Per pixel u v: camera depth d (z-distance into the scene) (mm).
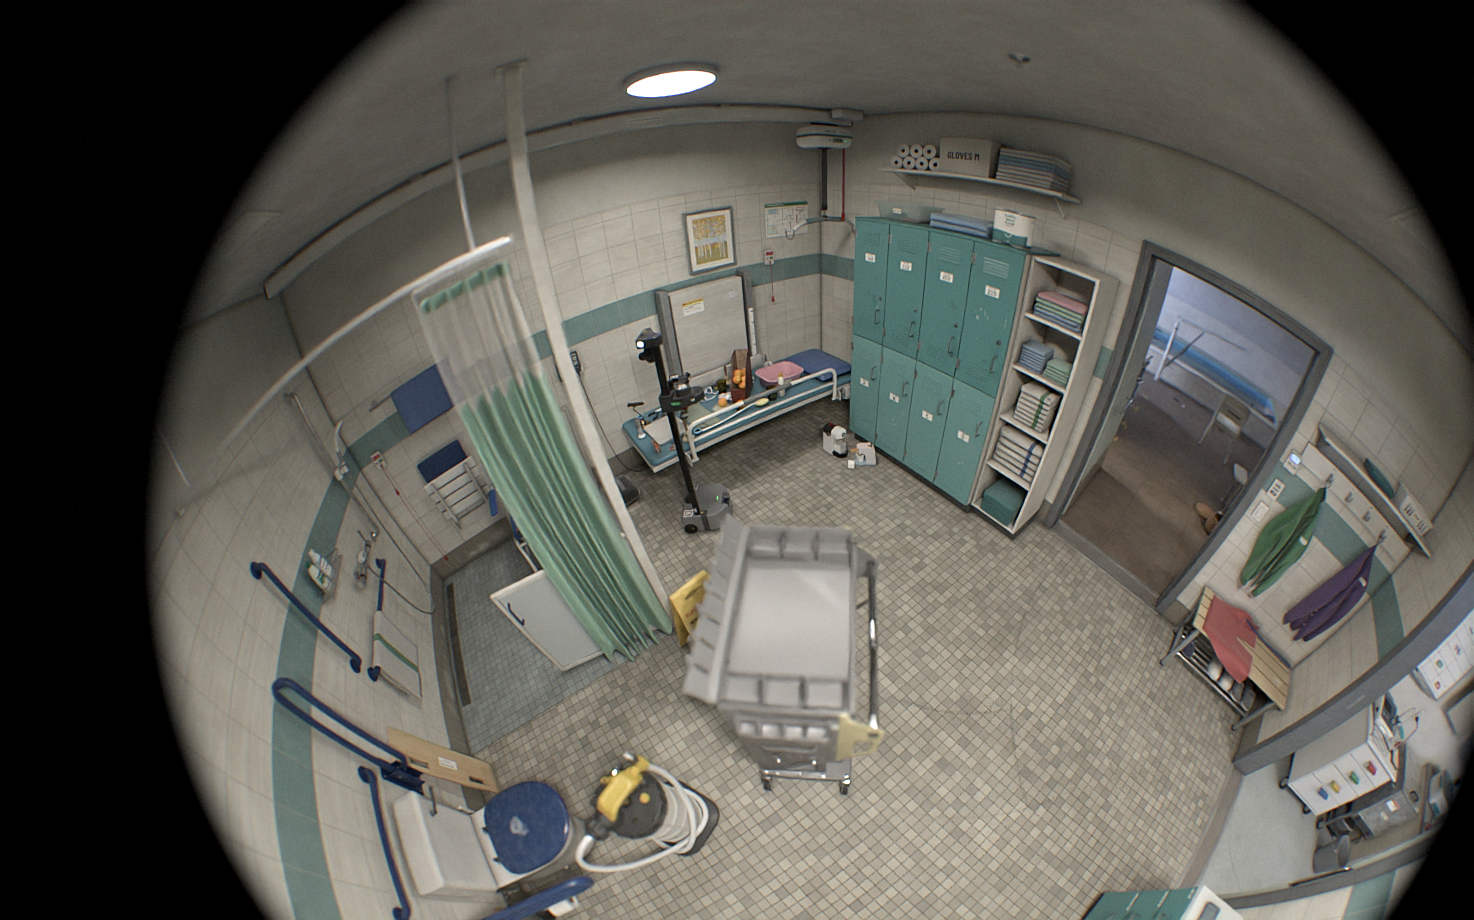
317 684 675
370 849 495
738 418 2818
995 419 2376
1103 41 320
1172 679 1975
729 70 922
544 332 2172
